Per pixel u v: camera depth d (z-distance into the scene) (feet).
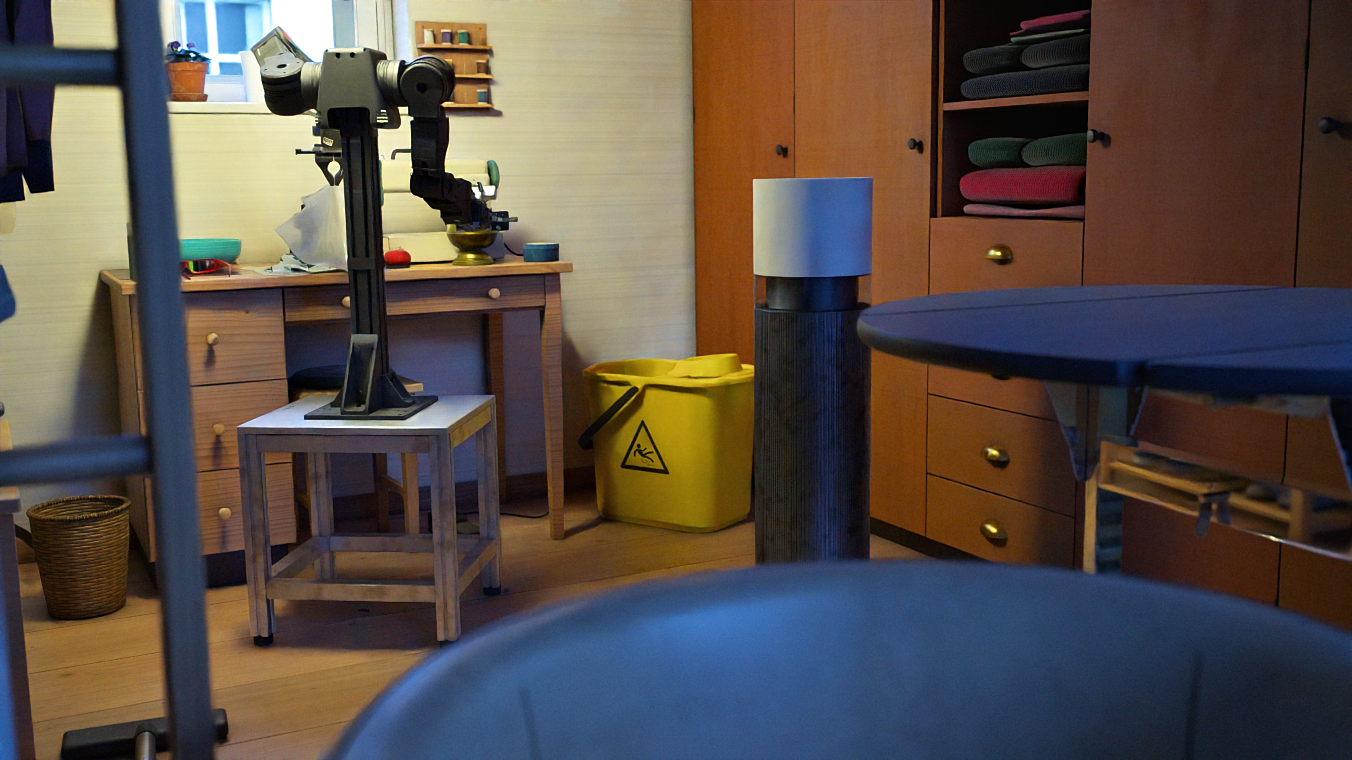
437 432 8.921
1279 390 4.083
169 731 3.420
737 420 12.034
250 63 11.891
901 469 11.112
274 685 8.581
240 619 9.881
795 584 3.308
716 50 13.252
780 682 3.264
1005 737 3.220
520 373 13.320
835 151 11.575
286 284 10.403
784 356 8.715
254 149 11.888
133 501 11.157
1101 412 6.210
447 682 2.717
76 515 9.759
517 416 13.364
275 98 9.253
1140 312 5.685
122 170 11.417
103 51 3.075
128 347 10.398
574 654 3.016
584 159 13.341
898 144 10.781
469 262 11.222
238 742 7.725
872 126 11.071
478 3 12.646
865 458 8.946
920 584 3.295
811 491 8.789
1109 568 6.356
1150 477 5.936
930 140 10.421
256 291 10.389
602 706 3.051
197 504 3.226
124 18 3.017
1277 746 2.788
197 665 3.272
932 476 10.750
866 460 8.964
